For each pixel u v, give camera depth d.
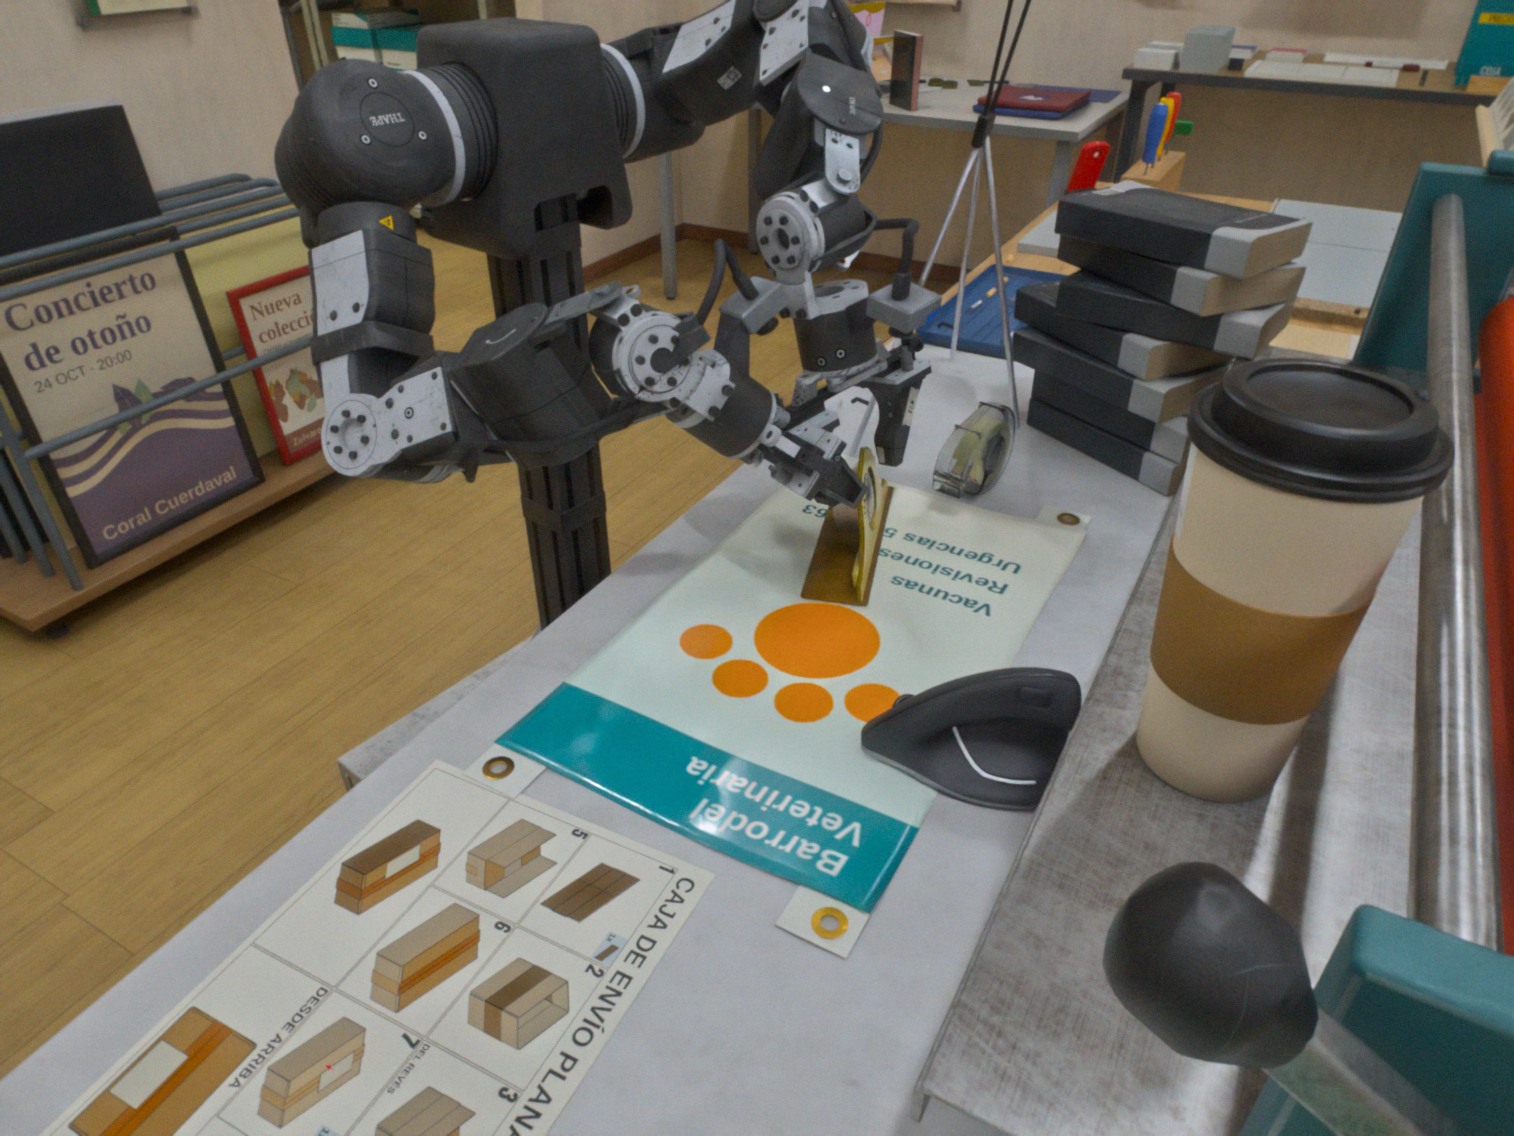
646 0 3.921
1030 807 0.572
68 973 1.495
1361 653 0.496
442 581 2.335
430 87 0.756
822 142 0.675
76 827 1.726
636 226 4.263
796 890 0.528
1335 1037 0.181
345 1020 0.468
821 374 0.723
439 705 1.282
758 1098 0.439
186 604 2.260
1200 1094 0.316
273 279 2.459
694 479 2.734
